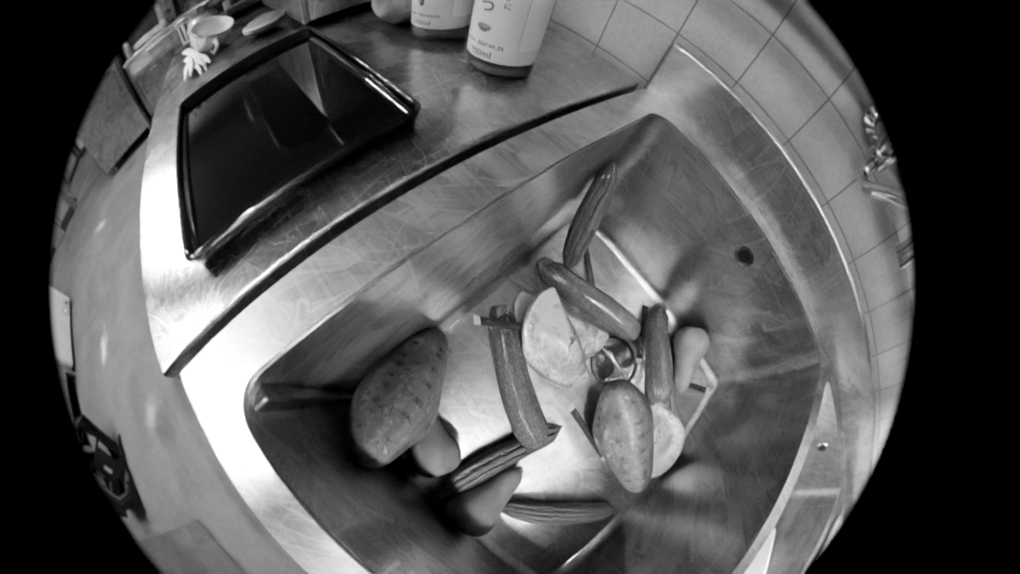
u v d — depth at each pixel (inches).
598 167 12.87
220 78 8.10
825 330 8.70
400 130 8.12
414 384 11.09
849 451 6.07
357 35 10.45
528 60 9.19
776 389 11.05
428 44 10.46
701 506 9.51
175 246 5.79
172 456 22.49
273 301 5.97
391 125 7.47
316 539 4.22
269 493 4.39
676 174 12.90
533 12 6.96
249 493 4.23
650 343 15.59
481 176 7.96
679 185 13.14
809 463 9.80
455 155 8.26
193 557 11.71
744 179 10.47
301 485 5.12
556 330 15.19
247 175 6.73
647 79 12.58
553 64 11.12
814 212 7.43
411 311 10.78
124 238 31.16
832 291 7.71
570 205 15.68
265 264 6.22
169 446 22.95
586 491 14.20
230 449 4.52
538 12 7.00
